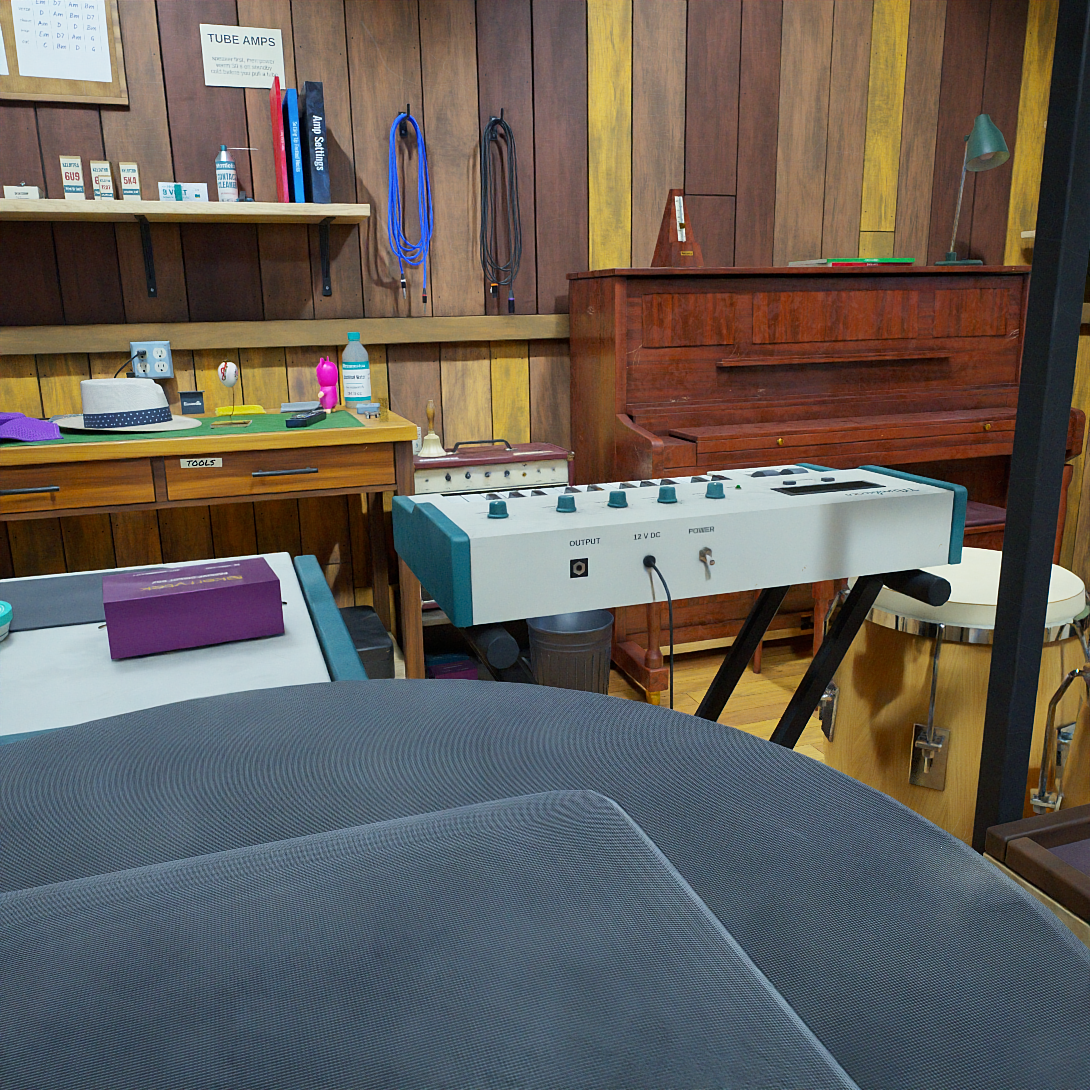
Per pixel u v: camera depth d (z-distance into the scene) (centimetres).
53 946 30.1
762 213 317.8
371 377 288.0
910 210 336.2
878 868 36.9
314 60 263.2
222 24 254.1
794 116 313.7
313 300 278.1
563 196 294.5
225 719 51.6
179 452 214.1
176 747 48.3
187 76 254.2
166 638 73.1
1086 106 47.6
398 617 293.3
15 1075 24.9
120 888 33.7
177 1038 26.0
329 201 249.1
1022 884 54.6
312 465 226.6
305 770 45.5
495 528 86.2
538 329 296.8
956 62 328.9
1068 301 50.0
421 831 36.9
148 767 46.2
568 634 248.4
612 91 292.3
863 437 271.8
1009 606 54.8
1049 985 30.5
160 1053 25.5
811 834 39.3
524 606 85.8
